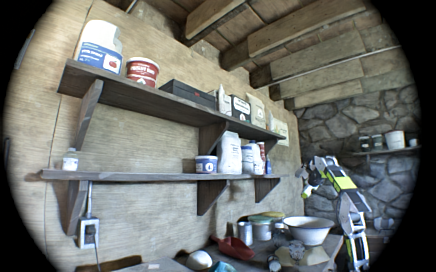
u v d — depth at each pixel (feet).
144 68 2.180
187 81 3.498
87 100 1.794
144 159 2.626
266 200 4.968
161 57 3.130
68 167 1.656
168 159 2.920
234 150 3.352
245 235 3.303
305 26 3.101
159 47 3.129
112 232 2.134
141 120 2.687
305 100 6.721
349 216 1.915
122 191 2.326
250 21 3.731
